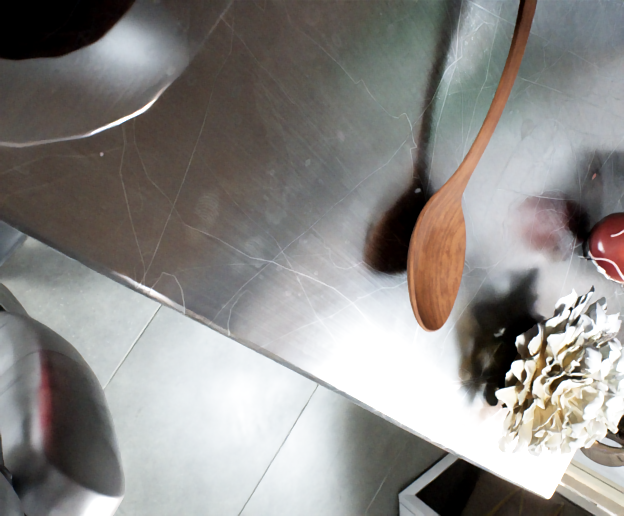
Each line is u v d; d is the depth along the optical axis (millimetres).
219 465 1348
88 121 83
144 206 143
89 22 88
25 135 78
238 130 155
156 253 149
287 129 165
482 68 217
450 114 213
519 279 288
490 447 326
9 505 273
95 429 399
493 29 215
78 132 82
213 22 91
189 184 150
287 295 185
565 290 330
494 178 245
